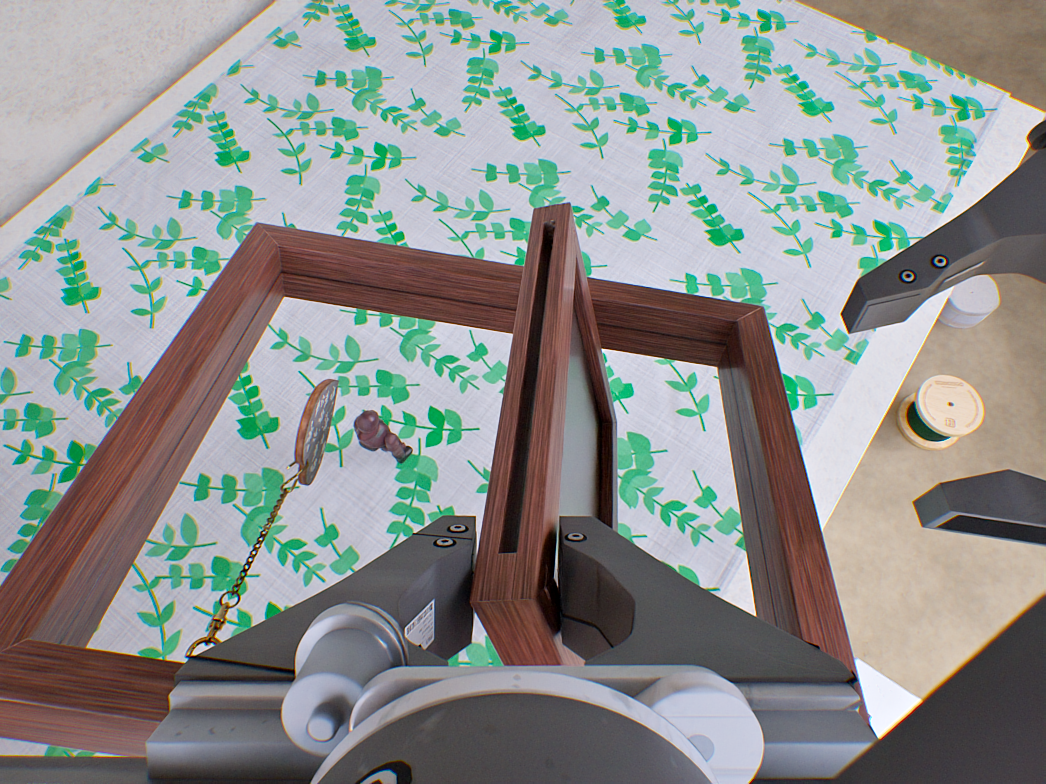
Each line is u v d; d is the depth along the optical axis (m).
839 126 0.760
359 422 0.526
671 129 0.760
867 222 0.708
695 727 0.086
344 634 0.102
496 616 0.163
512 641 0.171
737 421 0.301
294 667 0.112
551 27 0.826
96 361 0.653
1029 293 1.520
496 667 0.091
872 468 1.364
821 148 0.747
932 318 0.664
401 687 0.089
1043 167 0.242
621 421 0.623
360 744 0.079
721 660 0.115
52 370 0.650
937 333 1.482
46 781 0.097
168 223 0.717
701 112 0.770
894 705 0.763
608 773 0.068
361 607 0.106
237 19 0.887
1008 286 1.528
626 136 0.757
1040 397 1.420
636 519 0.588
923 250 0.238
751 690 0.108
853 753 0.099
